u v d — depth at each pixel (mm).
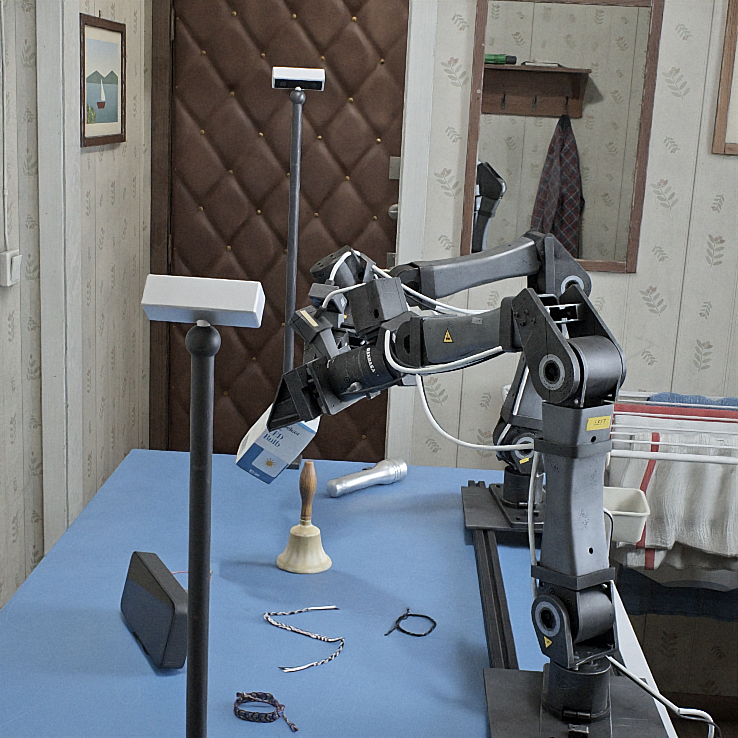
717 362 2921
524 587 1676
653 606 2943
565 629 1203
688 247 2862
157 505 1933
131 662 1400
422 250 2890
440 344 1341
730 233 2848
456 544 1827
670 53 2763
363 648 1465
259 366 4093
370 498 2019
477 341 1288
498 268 1765
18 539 3017
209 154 3930
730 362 2919
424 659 1444
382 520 1916
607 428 1210
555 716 1233
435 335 1347
